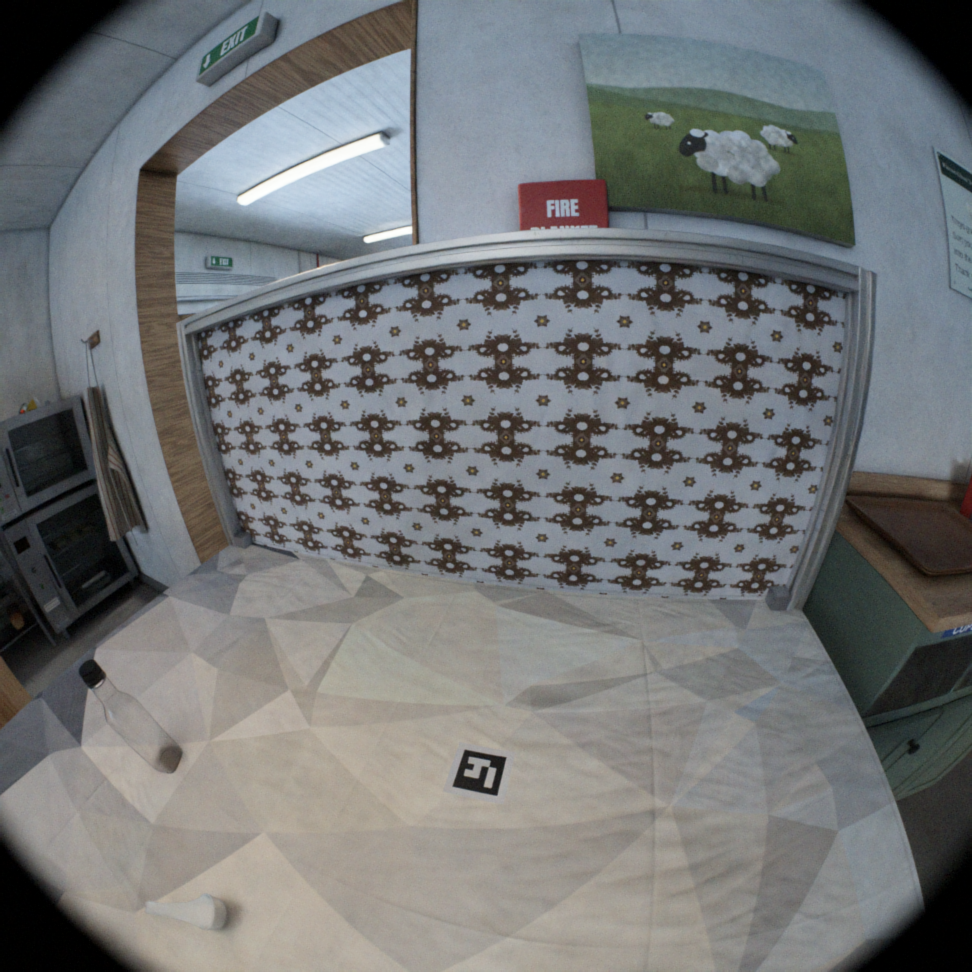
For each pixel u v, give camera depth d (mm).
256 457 770
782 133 380
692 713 405
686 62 366
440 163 616
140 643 491
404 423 641
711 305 445
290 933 144
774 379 456
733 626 547
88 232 899
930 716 301
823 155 366
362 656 546
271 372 670
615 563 646
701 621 573
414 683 498
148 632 525
